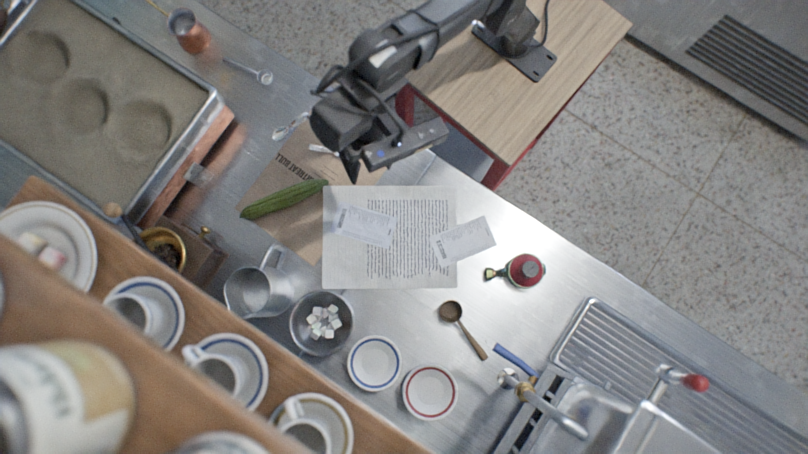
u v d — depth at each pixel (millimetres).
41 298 389
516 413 1072
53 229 651
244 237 1120
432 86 1155
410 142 719
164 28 1183
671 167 2062
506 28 823
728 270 2009
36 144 1005
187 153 1035
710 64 1934
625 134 2080
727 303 1993
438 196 1131
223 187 1134
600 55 1164
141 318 633
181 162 1035
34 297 389
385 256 1114
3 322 387
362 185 1130
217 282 1108
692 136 2079
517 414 1041
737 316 1986
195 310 645
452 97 1152
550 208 2041
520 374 1082
